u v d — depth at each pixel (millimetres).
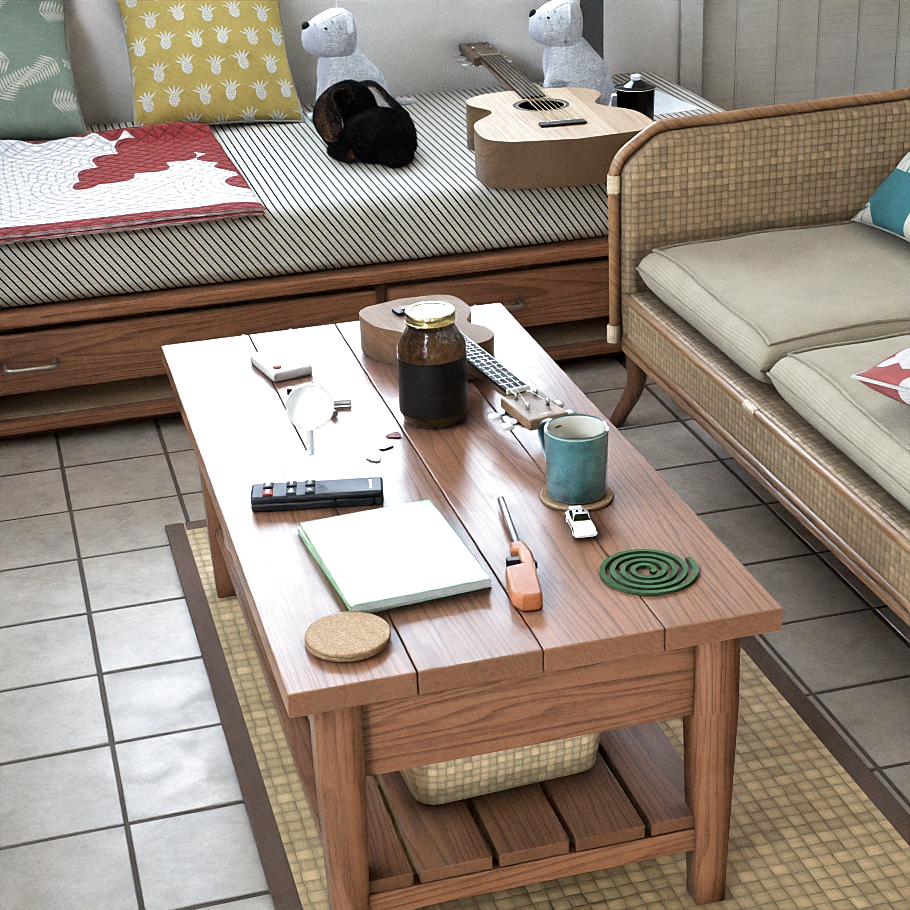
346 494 2267
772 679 2665
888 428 2542
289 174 3731
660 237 3376
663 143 3305
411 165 3763
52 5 4059
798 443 2746
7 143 3931
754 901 2201
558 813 2175
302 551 2167
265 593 2073
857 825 2334
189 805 2437
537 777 2205
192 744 2573
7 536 3209
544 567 2107
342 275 3555
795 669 2701
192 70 4063
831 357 2771
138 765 2530
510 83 3959
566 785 2215
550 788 2210
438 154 3838
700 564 2100
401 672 1902
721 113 3337
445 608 2025
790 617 2845
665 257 3274
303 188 3630
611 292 3420
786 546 3068
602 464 2233
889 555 2496
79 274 3426
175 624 2894
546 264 3701
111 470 3456
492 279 3659
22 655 2822
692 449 3449
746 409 2896
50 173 3769
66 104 4013
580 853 2121
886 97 3411
